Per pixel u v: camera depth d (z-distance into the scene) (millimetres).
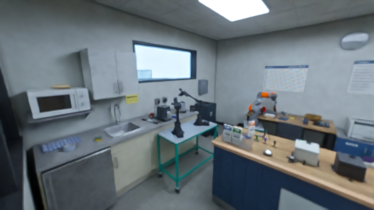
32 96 1343
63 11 1709
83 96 1608
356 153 2458
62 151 1536
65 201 1462
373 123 2492
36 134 1684
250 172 1531
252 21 2667
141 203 1914
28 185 1281
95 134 1939
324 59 2888
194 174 2453
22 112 1582
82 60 1819
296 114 3324
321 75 2951
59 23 1697
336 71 2811
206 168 2605
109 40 2116
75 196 1520
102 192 1726
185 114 2846
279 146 1657
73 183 1488
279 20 2626
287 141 1776
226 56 4224
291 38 3167
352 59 2666
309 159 1328
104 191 1743
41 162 1361
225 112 4541
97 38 1998
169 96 3198
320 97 3013
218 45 4335
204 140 3664
